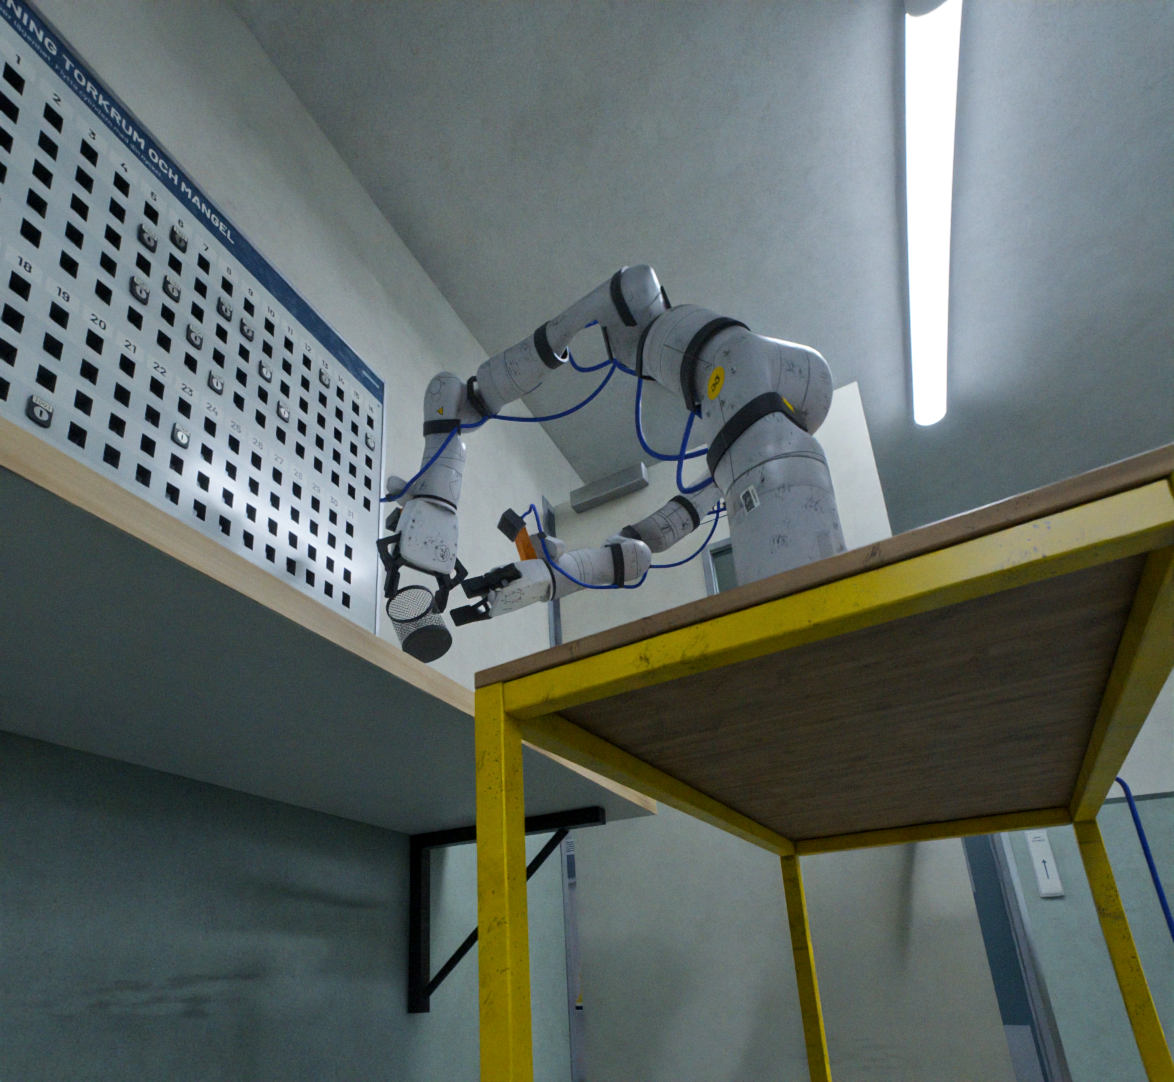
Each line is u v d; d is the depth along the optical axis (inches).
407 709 29.81
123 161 40.37
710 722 26.98
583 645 21.21
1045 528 14.96
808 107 61.34
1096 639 20.96
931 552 16.21
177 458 39.92
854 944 60.39
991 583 15.67
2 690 26.83
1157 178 68.54
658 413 93.61
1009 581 15.61
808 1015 48.12
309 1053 42.41
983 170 66.72
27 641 23.15
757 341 24.97
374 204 67.46
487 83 58.98
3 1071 28.79
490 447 80.11
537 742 25.39
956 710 26.42
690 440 98.50
